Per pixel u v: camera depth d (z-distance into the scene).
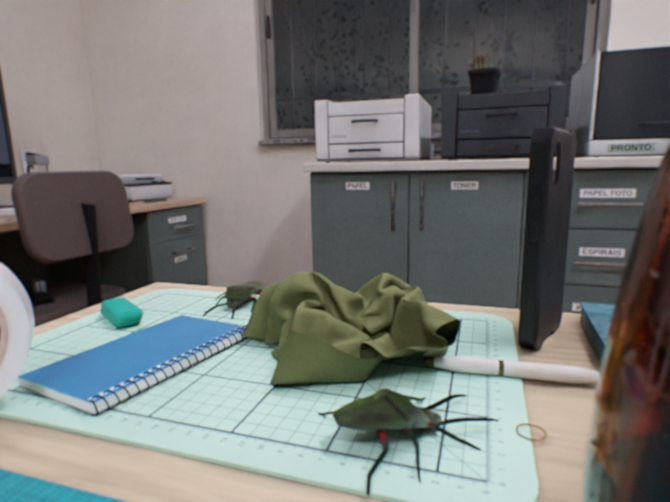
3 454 0.212
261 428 0.224
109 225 1.546
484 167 1.367
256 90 2.189
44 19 2.210
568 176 0.327
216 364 0.298
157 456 0.208
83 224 1.455
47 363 0.305
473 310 0.406
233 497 0.181
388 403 0.212
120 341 0.323
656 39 1.668
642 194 1.272
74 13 2.368
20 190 1.283
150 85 2.366
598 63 1.286
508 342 0.326
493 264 1.434
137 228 2.006
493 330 0.349
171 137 2.387
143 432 0.223
